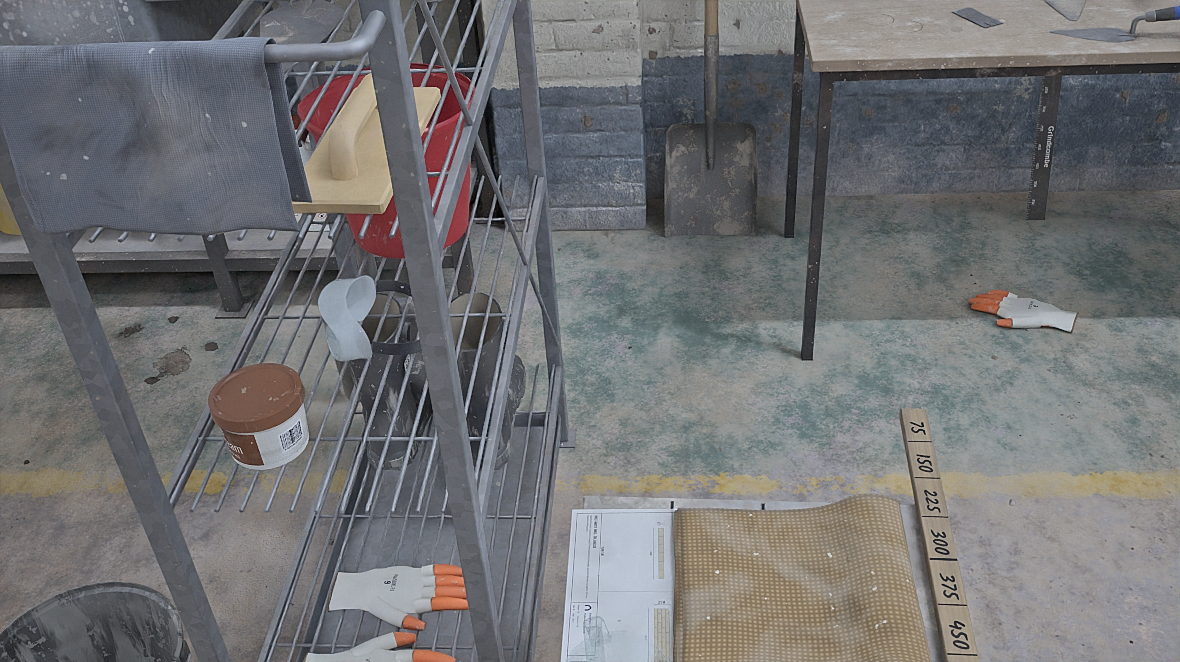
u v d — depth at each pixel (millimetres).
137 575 2233
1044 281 2852
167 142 982
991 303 2754
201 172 1004
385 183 1223
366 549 2182
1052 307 2729
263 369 1509
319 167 1260
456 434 1291
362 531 2220
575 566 1533
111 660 1942
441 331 1204
